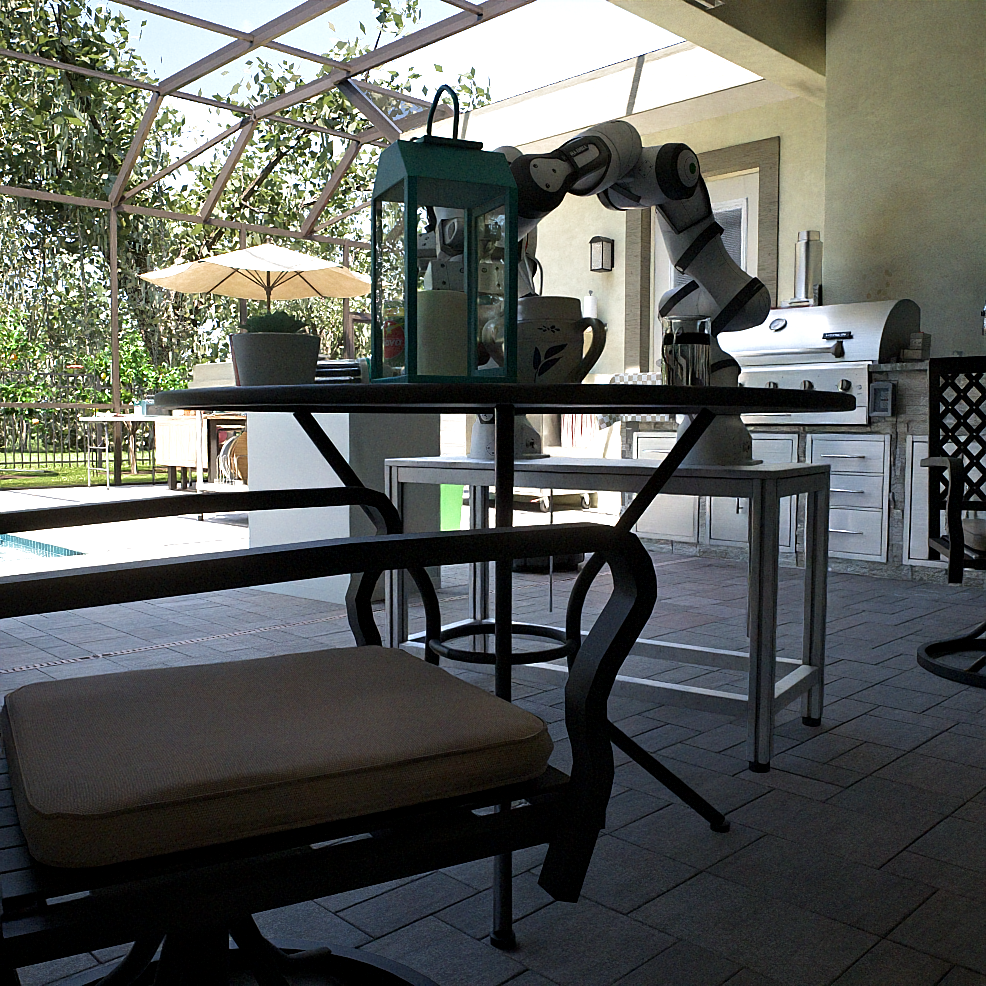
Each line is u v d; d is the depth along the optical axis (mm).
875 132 4916
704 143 6985
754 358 4678
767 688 1847
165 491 9584
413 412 2024
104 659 2749
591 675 784
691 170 1808
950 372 2889
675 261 1996
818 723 2156
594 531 768
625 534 783
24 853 710
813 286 5171
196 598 3720
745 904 1352
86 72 8832
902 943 1244
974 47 4551
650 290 7517
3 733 891
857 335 4332
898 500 4204
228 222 11184
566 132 7105
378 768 771
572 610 1572
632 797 1747
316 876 714
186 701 929
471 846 778
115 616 3366
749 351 4648
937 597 3788
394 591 2352
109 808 677
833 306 4589
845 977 1167
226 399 1148
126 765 740
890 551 4241
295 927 1285
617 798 1742
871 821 1635
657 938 1262
